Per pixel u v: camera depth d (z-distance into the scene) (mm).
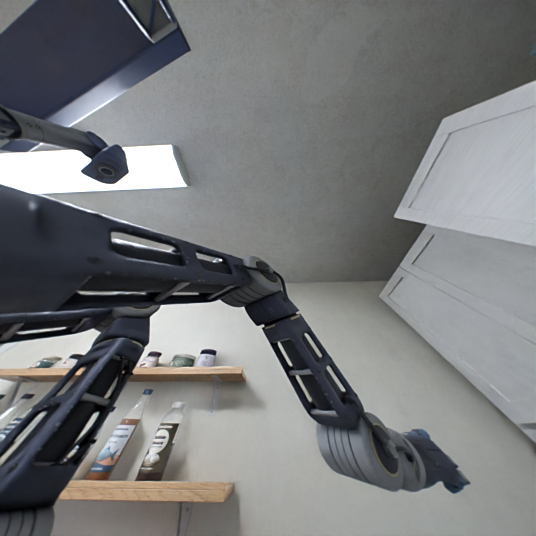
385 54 599
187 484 397
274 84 650
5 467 136
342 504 427
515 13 541
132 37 294
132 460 514
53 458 154
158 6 266
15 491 128
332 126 736
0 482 127
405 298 887
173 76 637
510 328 495
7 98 348
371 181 889
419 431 288
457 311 634
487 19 549
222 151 801
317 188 915
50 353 885
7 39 297
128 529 407
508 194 385
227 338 929
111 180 363
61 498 386
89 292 1446
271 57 605
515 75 632
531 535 380
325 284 1411
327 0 527
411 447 216
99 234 102
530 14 542
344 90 661
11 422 542
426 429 551
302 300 1220
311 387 221
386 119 719
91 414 196
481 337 571
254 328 989
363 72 628
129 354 266
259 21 553
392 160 823
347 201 963
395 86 653
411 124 730
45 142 269
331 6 534
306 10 539
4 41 298
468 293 596
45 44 300
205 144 782
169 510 429
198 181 893
